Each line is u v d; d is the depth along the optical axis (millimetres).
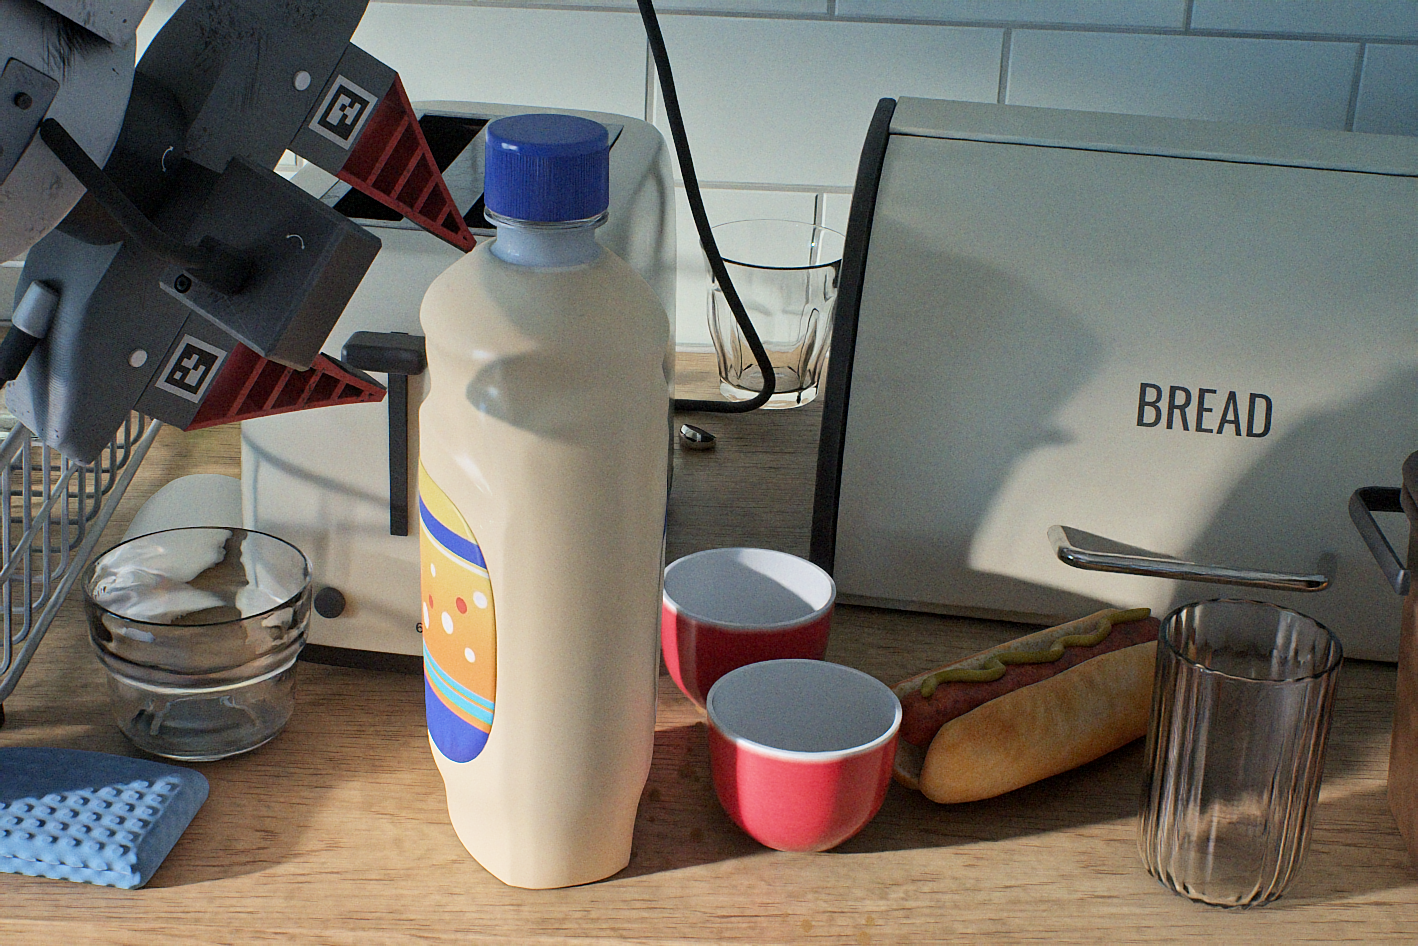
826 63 1314
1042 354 1053
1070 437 1044
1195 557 1040
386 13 1302
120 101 592
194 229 624
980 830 907
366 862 869
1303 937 850
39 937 829
